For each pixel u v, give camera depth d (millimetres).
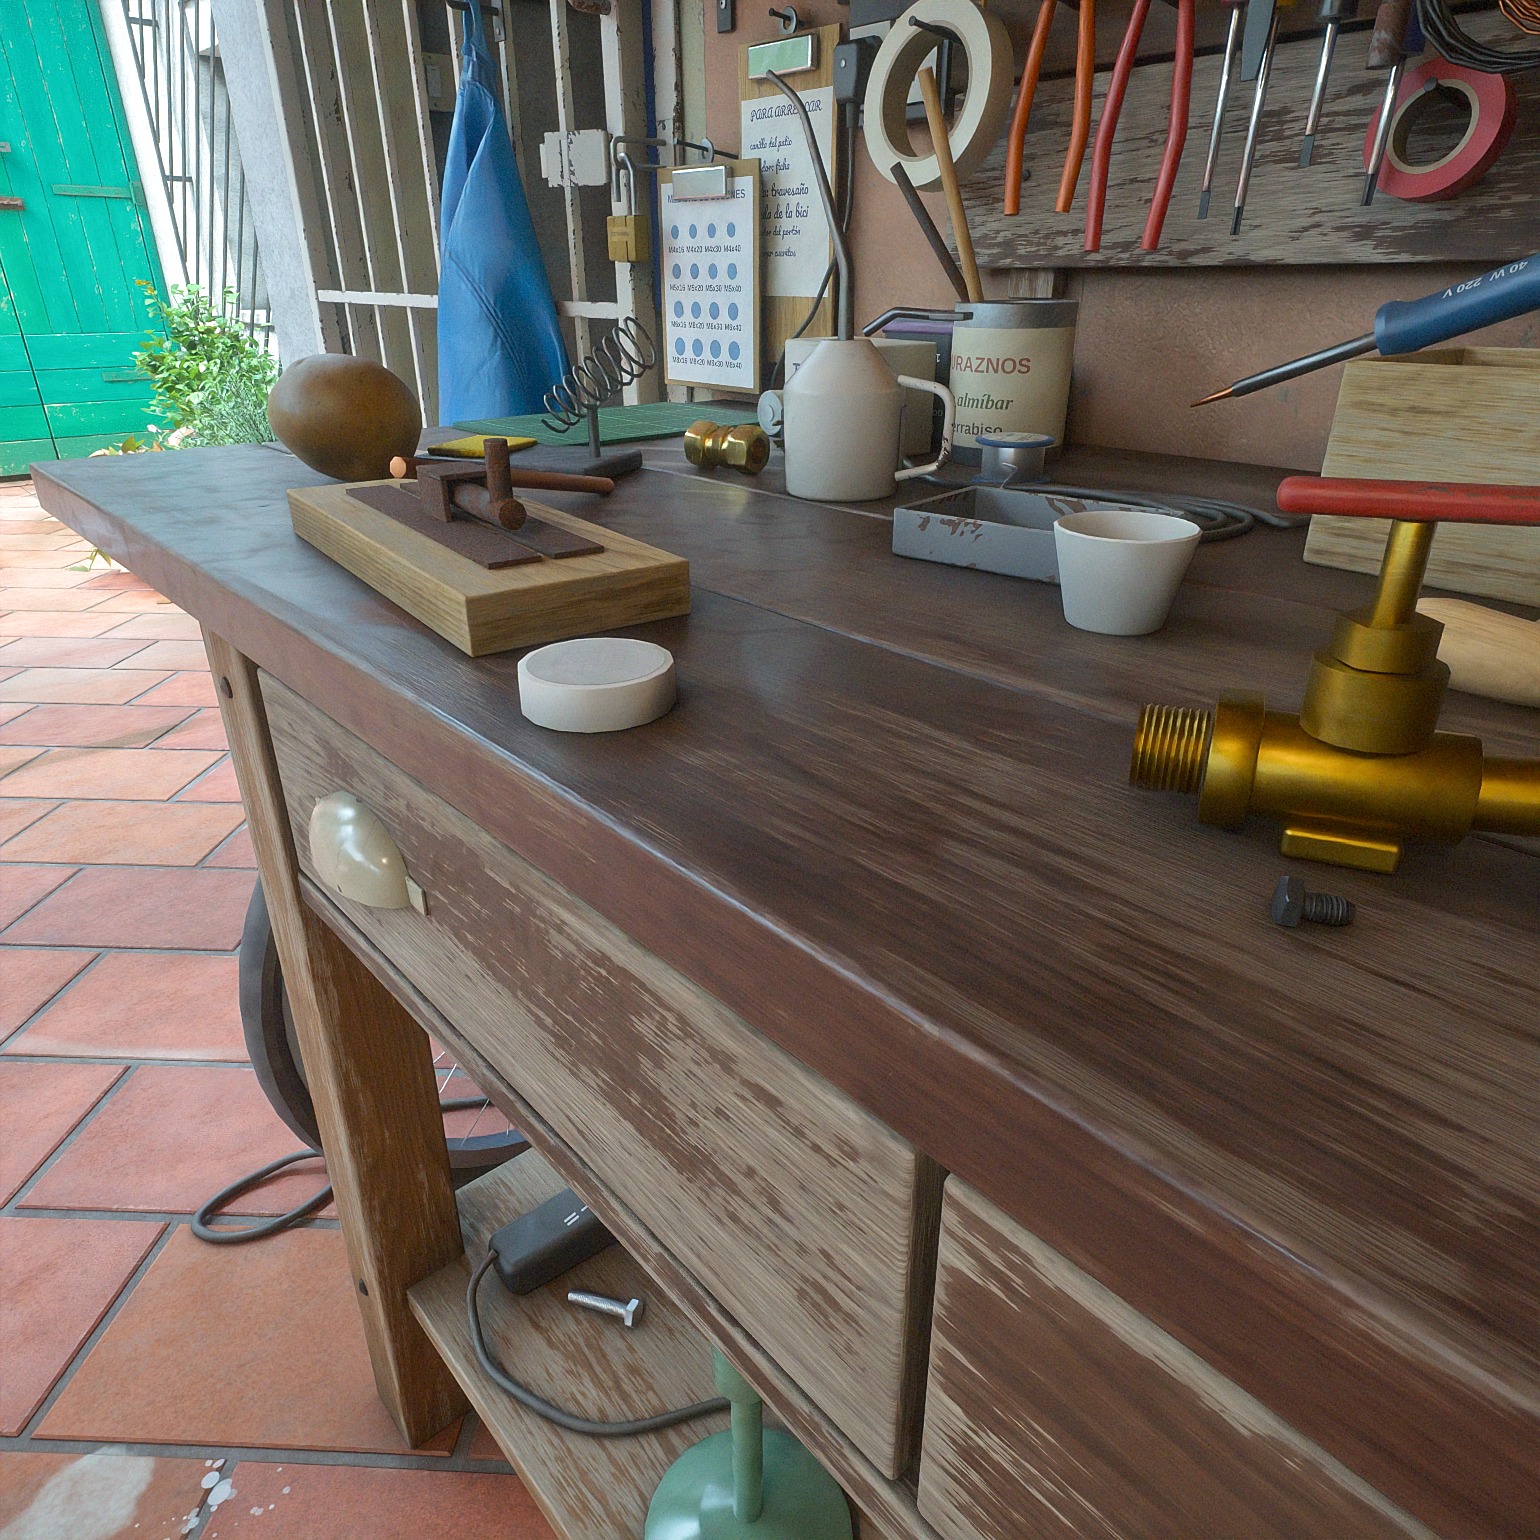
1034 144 749
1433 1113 172
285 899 676
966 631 398
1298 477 224
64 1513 852
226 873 1730
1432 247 595
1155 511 489
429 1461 885
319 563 493
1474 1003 197
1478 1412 135
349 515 483
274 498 632
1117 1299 231
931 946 214
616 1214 423
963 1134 194
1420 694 221
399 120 1755
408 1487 864
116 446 5052
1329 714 230
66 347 4816
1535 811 223
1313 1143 166
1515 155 559
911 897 230
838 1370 326
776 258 977
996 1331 262
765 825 260
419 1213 810
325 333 1744
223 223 4226
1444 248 591
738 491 650
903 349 728
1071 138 689
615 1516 678
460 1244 849
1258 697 248
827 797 274
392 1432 903
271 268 1926
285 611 424
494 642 375
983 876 238
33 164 4561
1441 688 224
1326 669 229
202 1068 1311
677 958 256
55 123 4568
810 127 576
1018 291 808
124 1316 1006
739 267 990
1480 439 419
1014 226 777
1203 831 257
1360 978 204
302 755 577
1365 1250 148
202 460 754
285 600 439
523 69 1955
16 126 4491
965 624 406
